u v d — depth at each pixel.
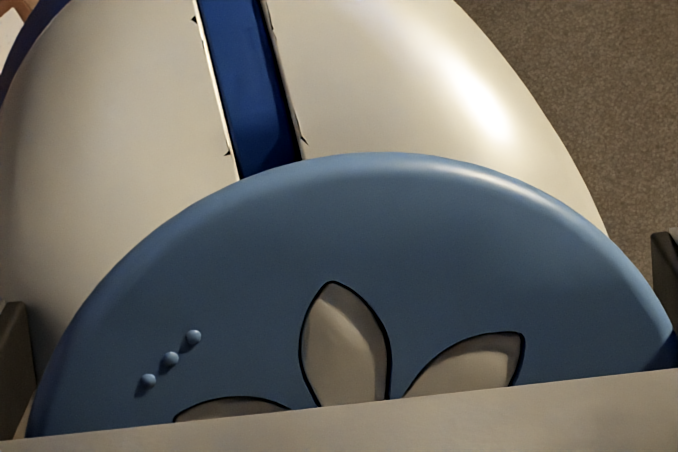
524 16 1.438
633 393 0.070
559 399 0.070
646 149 1.383
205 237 0.130
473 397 0.071
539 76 1.422
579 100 1.408
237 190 0.130
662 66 1.396
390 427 0.069
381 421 0.069
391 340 0.136
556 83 1.416
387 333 0.136
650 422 0.067
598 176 1.388
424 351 0.137
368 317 0.135
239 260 0.131
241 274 0.131
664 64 1.396
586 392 0.070
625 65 1.404
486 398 0.071
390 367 0.138
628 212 1.375
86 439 0.070
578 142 1.399
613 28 1.415
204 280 0.131
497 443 0.066
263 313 0.133
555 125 1.408
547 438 0.066
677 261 0.155
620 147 1.389
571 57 1.418
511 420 0.068
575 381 0.072
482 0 1.452
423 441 0.067
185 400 0.133
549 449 0.065
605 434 0.066
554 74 1.419
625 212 1.375
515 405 0.070
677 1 1.406
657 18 1.407
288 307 0.133
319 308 0.134
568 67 1.417
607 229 1.376
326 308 0.134
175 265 0.130
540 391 0.071
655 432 0.066
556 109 1.411
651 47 1.402
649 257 1.362
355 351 0.136
